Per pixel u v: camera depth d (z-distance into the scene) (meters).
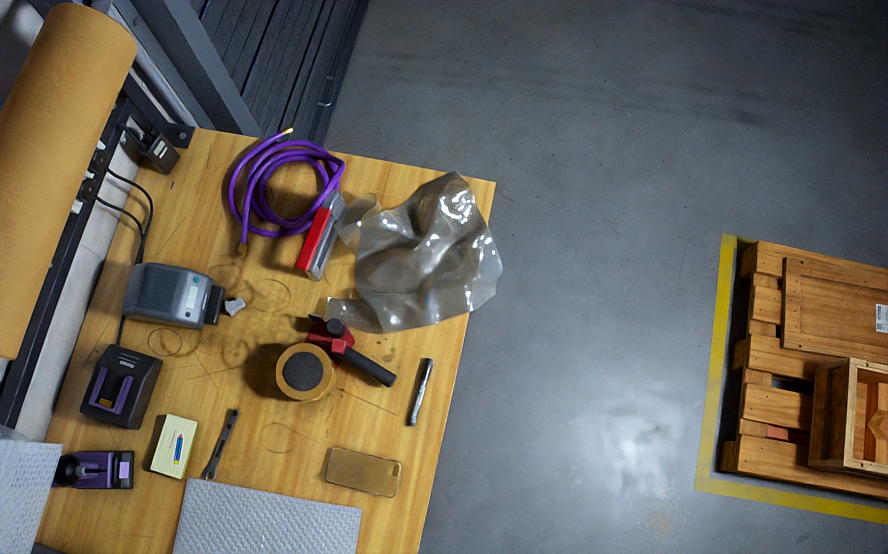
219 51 1.522
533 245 2.257
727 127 2.384
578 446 2.061
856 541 1.950
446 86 2.443
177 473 1.172
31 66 0.764
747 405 1.946
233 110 1.604
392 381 1.196
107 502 1.171
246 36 1.654
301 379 1.180
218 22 1.484
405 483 1.179
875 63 2.470
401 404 1.221
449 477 2.039
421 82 2.449
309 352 1.196
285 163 1.367
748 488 2.009
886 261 2.224
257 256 1.308
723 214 2.283
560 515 2.000
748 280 2.211
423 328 1.262
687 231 2.265
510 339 2.164
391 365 1.242
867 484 1.867
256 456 1.195
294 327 1.266
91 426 1.212
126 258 1.311
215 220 1.332
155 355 1.252
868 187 2.310
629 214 2.286
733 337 2.154
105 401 1.161
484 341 2.163
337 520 1.157
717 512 1.990
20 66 0.952
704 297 2.195
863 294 2.030
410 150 2.366
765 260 2.081
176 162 1.369
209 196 1.348
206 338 1.261
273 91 1.916
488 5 2.551
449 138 2.379
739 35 2.507
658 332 2.163
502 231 2.273
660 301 2.194
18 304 0.731
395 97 2.431
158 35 1.296
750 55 2.479
